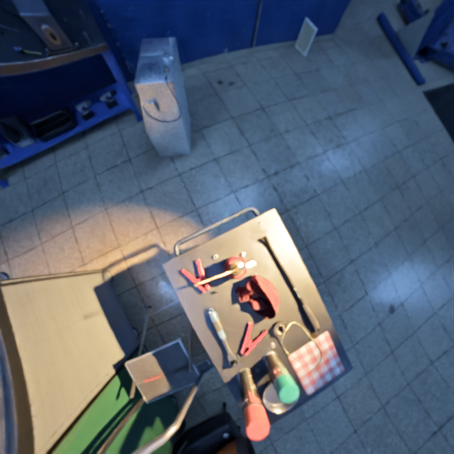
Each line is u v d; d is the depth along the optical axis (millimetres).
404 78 2297
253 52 2053
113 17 1190
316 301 672
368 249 1713
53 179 1553
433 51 2330
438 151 2091
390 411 1437
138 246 1527
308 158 1828
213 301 641
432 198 1930
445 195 1963
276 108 1911
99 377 757
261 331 636
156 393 770
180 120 1230
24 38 909
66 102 1562
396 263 1718
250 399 446
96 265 1462
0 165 1364
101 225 1527
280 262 672
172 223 1589
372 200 1819
